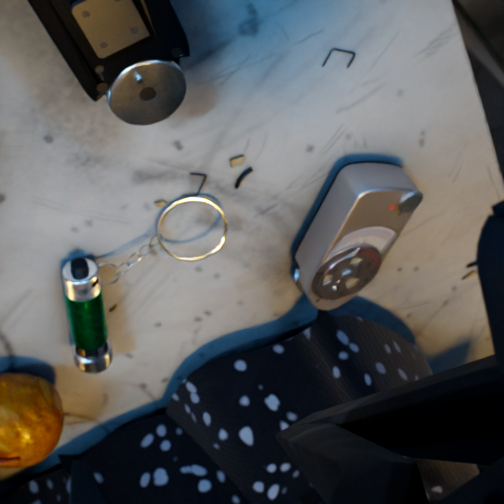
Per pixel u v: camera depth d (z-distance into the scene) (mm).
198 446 376
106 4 201
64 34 208
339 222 311
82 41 211
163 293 333
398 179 312
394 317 419
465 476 368
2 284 293
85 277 290
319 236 322
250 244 331
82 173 270
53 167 263
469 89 313
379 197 306
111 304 325
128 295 325
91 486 78
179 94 236
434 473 339
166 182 288
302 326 391
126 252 306
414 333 441
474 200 370
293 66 271
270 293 361
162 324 348
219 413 362
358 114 300
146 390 381
